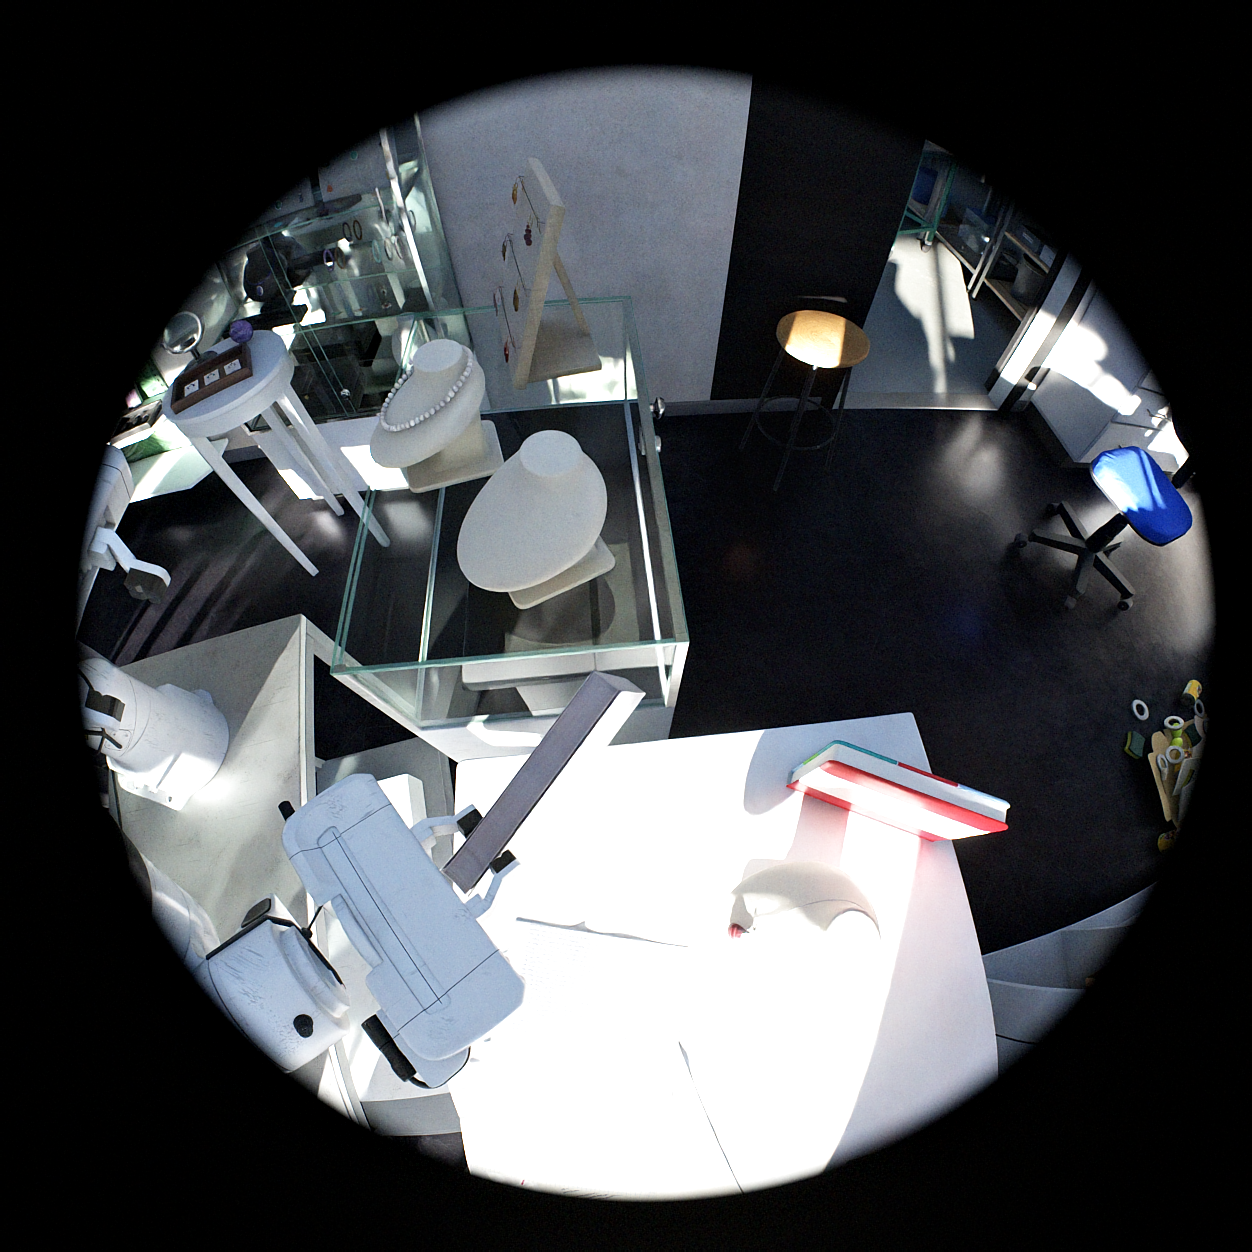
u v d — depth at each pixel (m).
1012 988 0.892
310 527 1.957
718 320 1.882
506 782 0.642
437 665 0.503
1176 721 1.610
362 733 1.570
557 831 0.615
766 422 2.268
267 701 0.698
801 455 2.173
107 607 1.771
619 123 1.246
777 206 1.507
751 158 1.364
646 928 0.566
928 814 0.514
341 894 0.292
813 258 1.678
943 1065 0.488
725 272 1.710
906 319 2.753
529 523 0.453
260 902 0.310
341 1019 0.263
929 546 1.956
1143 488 1.453
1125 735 1.590
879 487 2.096
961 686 1.677
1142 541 2.019
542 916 0.570
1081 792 1.501
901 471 2.146
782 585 1.856
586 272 1.664
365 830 0.322
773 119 1.250
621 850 0.607
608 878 0.591
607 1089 0.483
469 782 0.641
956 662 1.719
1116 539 1.881
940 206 2.910
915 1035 0.508
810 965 0.453
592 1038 0.509
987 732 1.600
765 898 0.510
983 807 0.477
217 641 0.741
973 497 2.090
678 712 1.622
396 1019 0.254
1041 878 1.380
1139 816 1.452
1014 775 1.532
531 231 0.530
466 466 0.617
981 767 1.545
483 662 0.509
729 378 2.133
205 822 0.612
